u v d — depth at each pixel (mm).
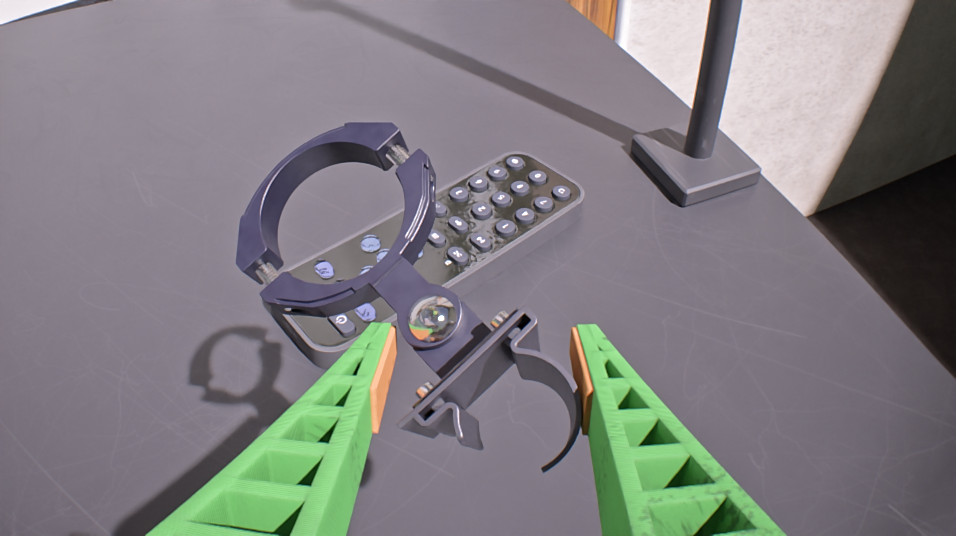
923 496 192
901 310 1100
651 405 94
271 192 154
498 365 132
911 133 1364
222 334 309
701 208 361
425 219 143
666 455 81
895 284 1161
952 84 1325
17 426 259
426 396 115
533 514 224
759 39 1070
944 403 224
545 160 408
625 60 506
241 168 419
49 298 329
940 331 1031
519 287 325
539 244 346
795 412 241
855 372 251
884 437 219
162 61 549
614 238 348
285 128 454
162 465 248
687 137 381
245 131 454
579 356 115
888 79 1232
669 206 365
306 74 514
